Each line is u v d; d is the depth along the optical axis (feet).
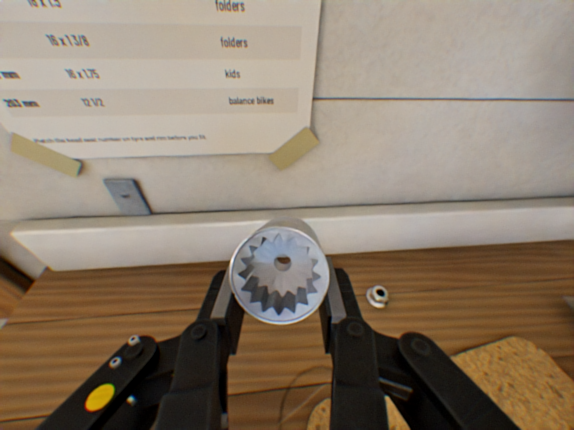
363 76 0.537
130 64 0.470
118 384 0.214
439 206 0.820
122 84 0.493
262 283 0.375
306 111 0.570
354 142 0.650
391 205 0.815
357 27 0.474
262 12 0.436
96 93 0.499
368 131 0.632
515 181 0.817
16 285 0.856
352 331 0.250
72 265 0.786
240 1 0.423
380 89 0.561
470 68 0.549
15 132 0.537
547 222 0.891
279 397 0.582
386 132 0.639
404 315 0.741
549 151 0.741
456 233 0.881
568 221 0.900
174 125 0.561
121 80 0.488
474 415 0.187
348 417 0.175
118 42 0.445
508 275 0.861
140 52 0.459
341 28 0.472
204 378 0.217
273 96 0.539
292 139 0.615
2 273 0.811
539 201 0.861
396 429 0.540
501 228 0.888
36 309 0.712
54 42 0.436
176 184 0.686
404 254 0.912
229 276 0.343
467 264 0.890
